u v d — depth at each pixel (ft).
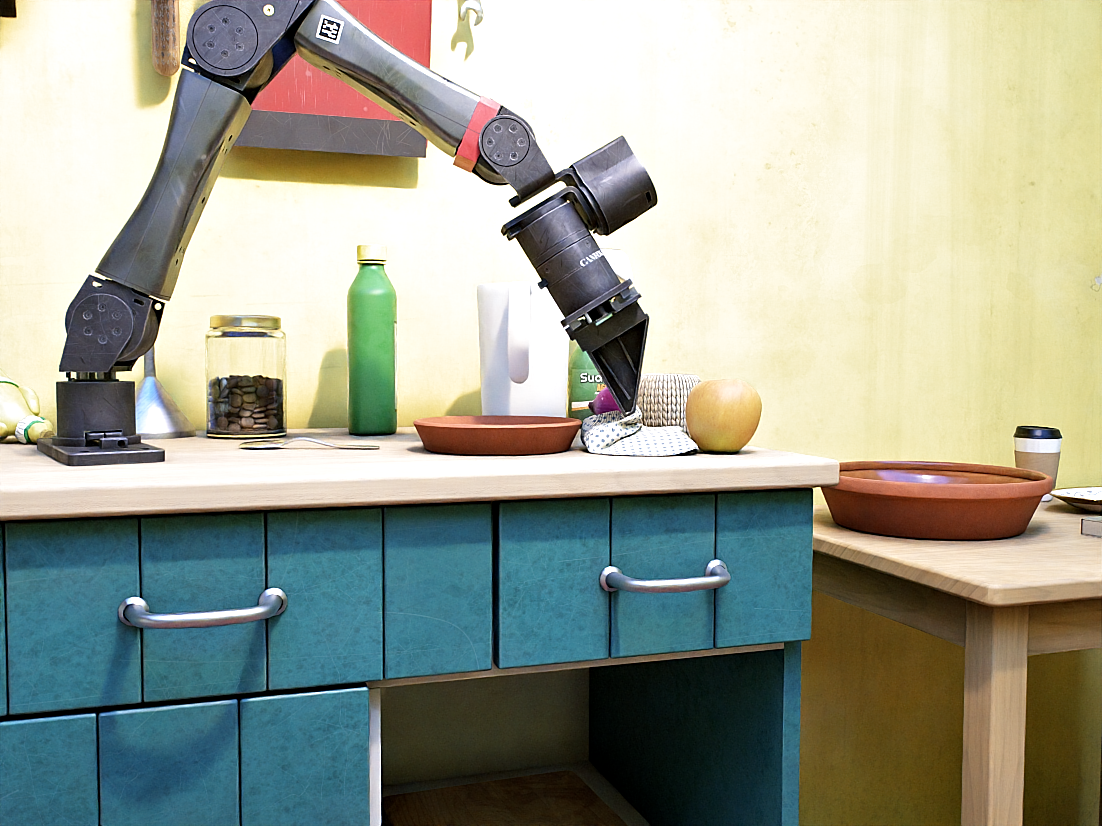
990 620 3.296
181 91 2.942
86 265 4.009
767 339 4.959
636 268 4.729
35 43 3.916
